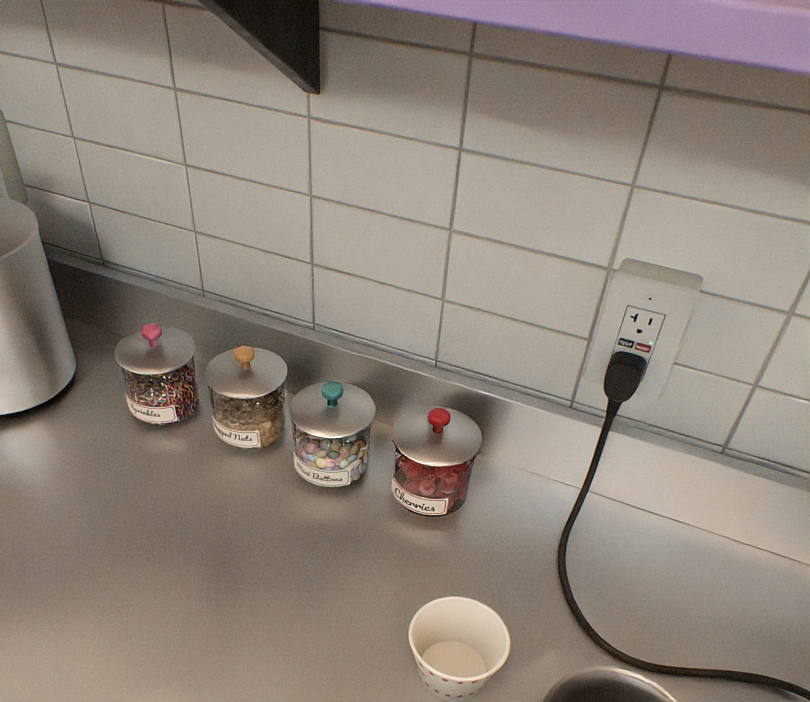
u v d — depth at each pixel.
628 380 0.730
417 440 0.789
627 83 0.624
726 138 0.617
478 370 0.873
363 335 0.915
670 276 0.693
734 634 0.745
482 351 0.854
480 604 0.697
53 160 0.957
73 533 0.824
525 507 0.854
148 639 0.736
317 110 0.757
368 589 0.777
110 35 0.807
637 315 0.708
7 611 0.756
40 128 0.933
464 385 0.854
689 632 0.746
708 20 0.356
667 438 0.798
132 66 0.819
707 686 0.707
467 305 0.825
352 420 0.810
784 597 0.774
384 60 0.697
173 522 0.835
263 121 0.792
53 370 0.935
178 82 0.806
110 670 0.713
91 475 0.882
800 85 0.573
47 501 0.855
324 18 0.697
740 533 0.815
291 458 0.904
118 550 0.809
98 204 0.972
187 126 0.837
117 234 0.990
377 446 0.918
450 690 0.673
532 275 0.768
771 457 0.780
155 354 0.882
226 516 0.842
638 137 0.645
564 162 0.684
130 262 1.012
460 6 0.399
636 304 0.702
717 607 0.766
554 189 0.704
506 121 0.684
